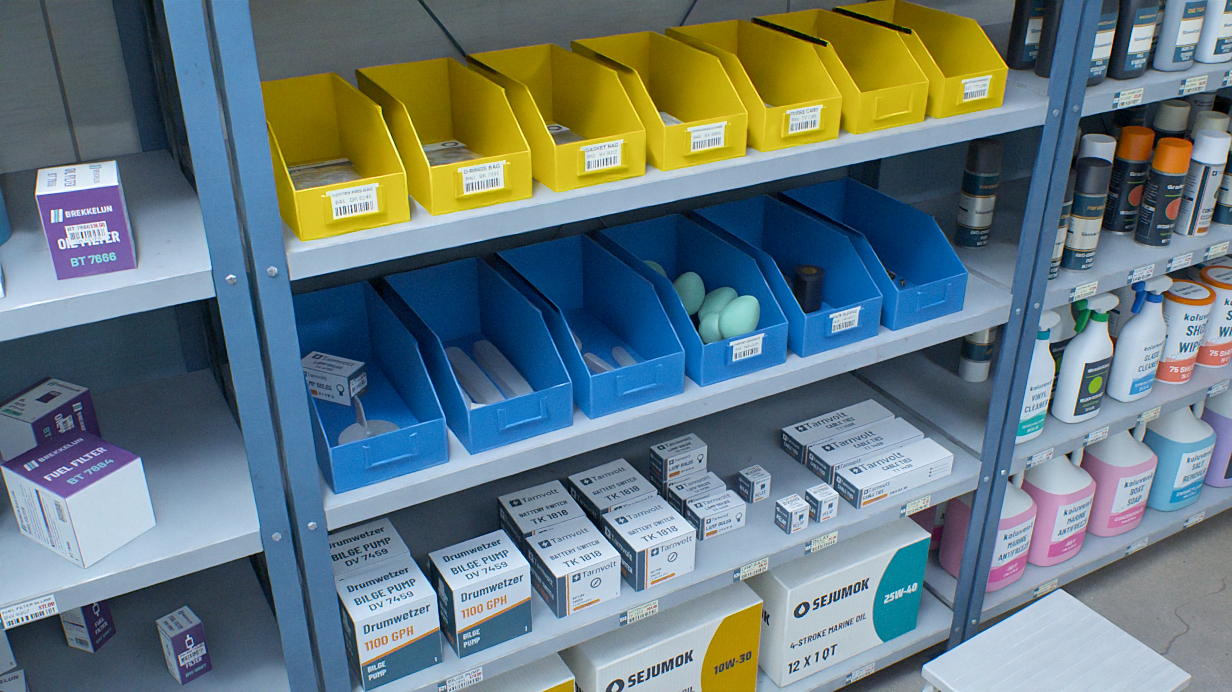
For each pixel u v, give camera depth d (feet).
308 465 4.675
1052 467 7.948
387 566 5.629
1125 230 7.449
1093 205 6.719
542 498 6.409
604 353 5.997
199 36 3.771
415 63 5.179
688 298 6.002
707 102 5.388
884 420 7.421
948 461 7.036
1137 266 7.026
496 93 4.822
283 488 4.971
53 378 5.242
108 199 3.975
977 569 7.570
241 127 3.965
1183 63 6.536
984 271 6.947
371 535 5.847
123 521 4.559
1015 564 7.977
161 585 6.167
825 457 7.006
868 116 5.497
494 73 5.058
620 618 6.016
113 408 5.526
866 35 5.900
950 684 6.658
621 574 6.235
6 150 5.030
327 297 5.669
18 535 4.651
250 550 4.711
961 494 7.102
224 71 3.858
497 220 4.632
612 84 5.044
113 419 5.438
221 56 3.832
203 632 5.494
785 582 6.874
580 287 6.410
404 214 4.504
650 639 6.442
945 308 6.392
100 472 4.451
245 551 4.701
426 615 5.476
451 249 6.338
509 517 6.291
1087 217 6.758
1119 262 7.070
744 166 5.147
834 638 7.246
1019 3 6.407
